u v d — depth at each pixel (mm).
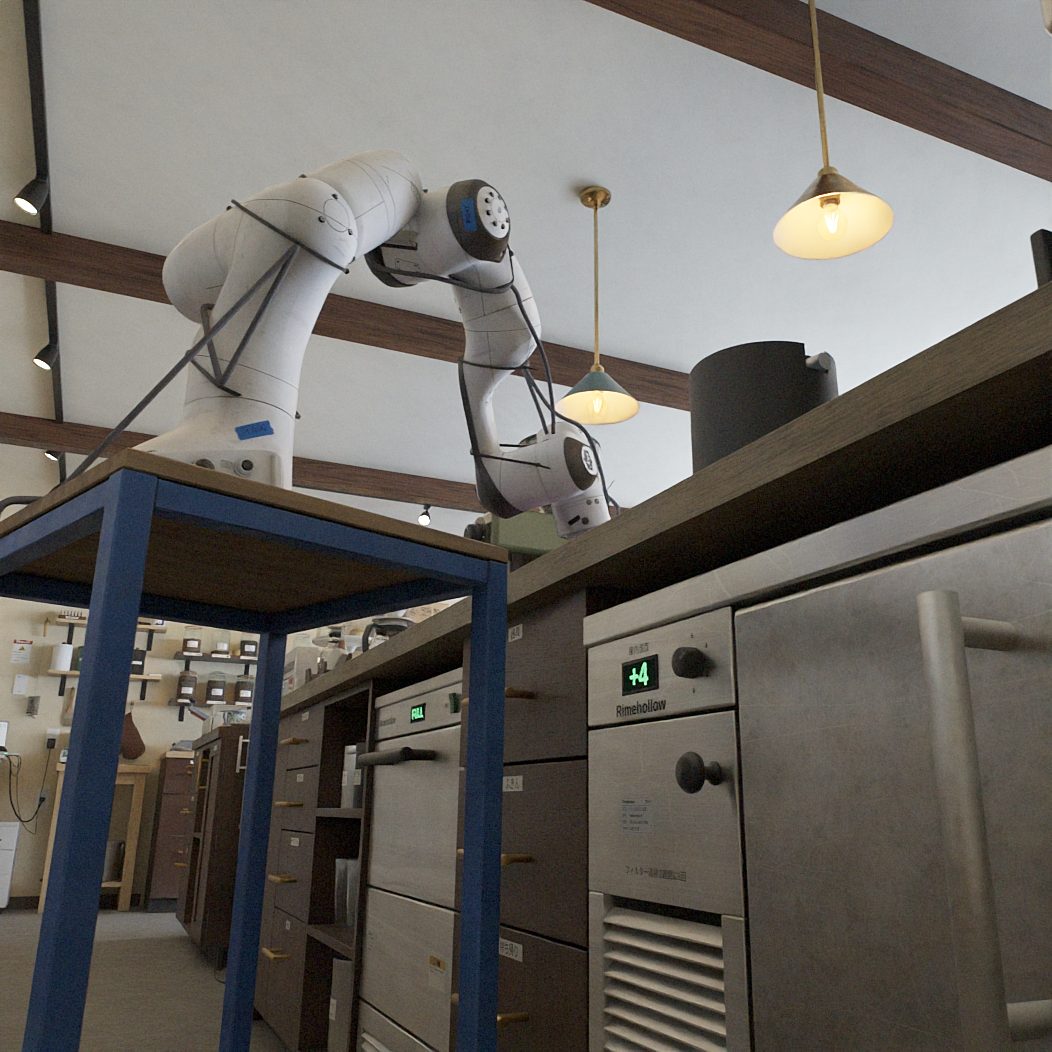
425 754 1489
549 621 1145
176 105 2613
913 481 724
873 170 2833
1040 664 526
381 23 2328
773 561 754
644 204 3012
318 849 2144
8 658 5881
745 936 735
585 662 1046
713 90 2528
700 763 774
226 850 3692
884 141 2710
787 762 708
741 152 2765
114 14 2313
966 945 476
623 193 2959
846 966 628
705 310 3647
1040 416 602
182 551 890
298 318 980
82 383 4359
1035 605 533
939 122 2446
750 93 2536
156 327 3837
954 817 493
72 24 2344
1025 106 2522
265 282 920
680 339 3876
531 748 1145
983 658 561
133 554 661
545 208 3040
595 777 982
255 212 955
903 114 2421
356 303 3592
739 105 2580
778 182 2895
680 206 3019
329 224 952
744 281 3442
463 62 2446
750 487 750
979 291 3482
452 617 1369
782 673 726
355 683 1963
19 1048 2414
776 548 752
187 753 5672
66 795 615
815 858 668
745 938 735
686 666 827
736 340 3877
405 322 3657
